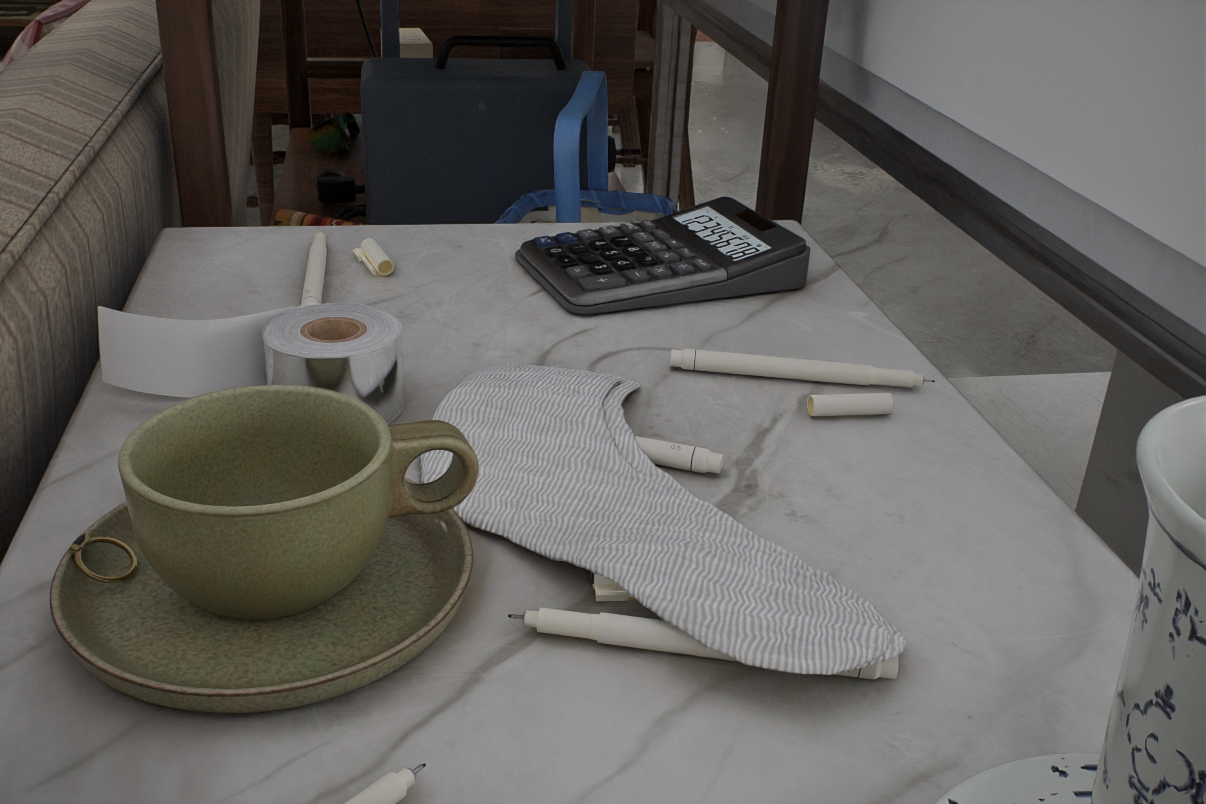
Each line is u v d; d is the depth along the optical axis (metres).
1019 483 0.512
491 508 0.465
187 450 0.421
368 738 0.359
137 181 0.736
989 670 0.400
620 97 2.649
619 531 0.447
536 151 1.167
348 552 0.384
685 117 2.860
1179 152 0.521
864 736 0.369
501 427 0.511
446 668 0.389
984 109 0.689
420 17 2.503
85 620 0.392
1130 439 1.288
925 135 0.779
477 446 0.504
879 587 0.439
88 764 0.345
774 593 0.414
